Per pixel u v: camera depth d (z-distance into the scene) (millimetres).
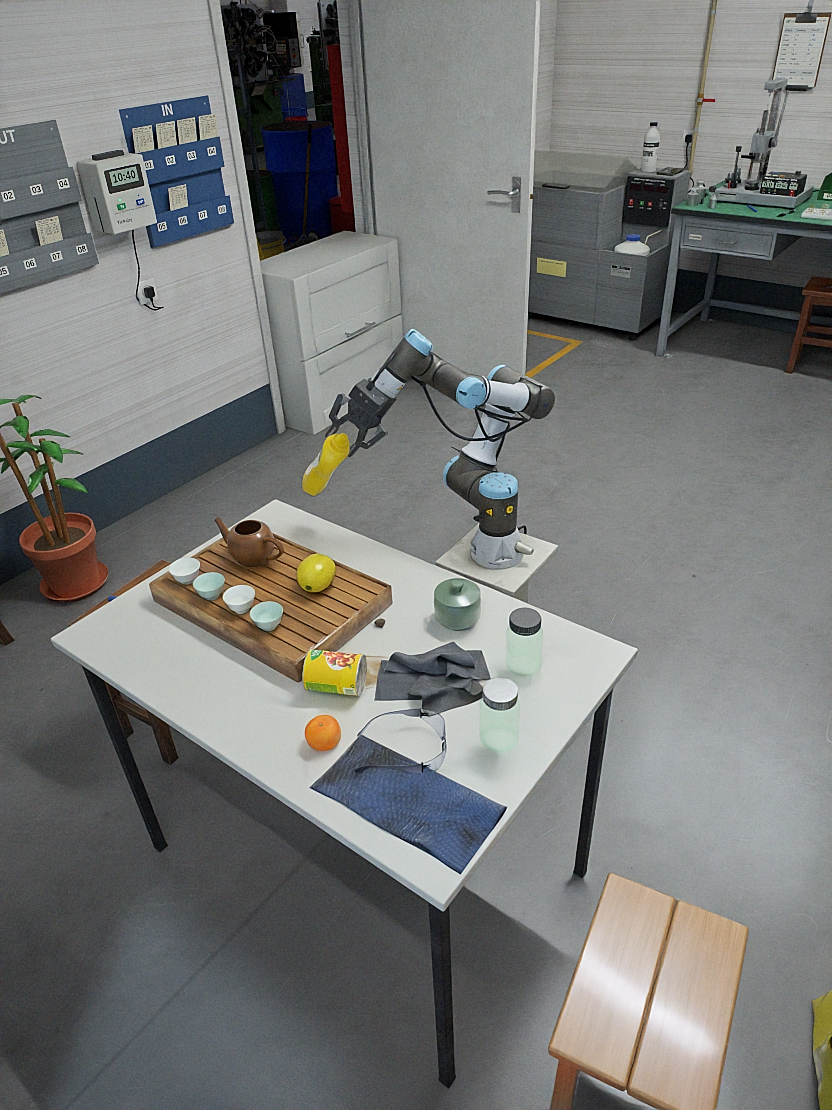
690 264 4927
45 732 2422
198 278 3299
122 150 2785
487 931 1859
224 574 1716
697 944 1362
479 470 1884
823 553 2984
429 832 1226
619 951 1358
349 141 3972
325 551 1849
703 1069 1208
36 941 1886
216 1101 1599
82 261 2848
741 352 4554
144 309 3145
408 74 3546
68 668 2648
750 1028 1666
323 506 3402
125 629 1652
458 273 3932
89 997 1775
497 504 1809
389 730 1400
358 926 1882
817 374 4270
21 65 2508
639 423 3898
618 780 2189
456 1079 1612
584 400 4133
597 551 3055
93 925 1912
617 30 4530
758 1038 1650
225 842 2083
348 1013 1725
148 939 1878
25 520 3036
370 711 1438
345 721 1421
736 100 4345
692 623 2698
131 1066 1658
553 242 4734
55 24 2547
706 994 1295
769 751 2248
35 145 2617
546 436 3830
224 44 3030
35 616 2879
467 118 3507
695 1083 1193
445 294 4035
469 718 1414
